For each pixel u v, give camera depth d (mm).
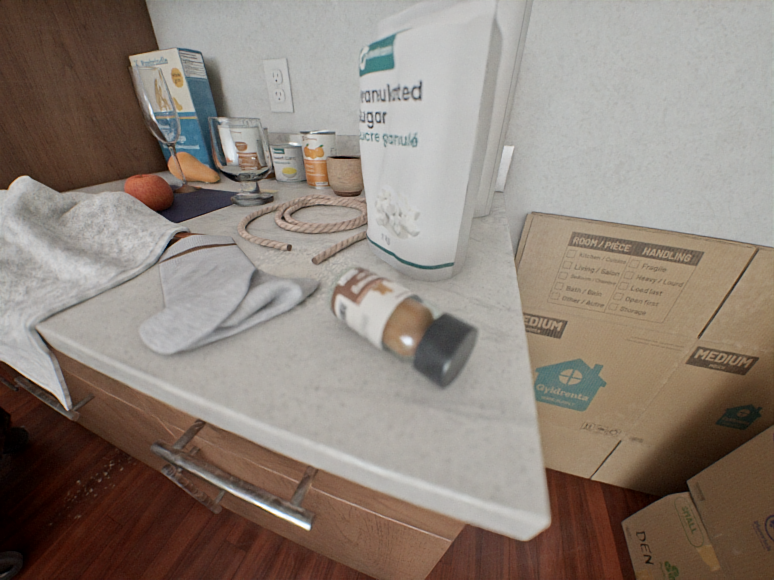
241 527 746
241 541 718
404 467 118
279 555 699
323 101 618
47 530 674
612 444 798
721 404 643
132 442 575
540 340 715
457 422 138
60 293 211
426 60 161
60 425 946
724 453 700
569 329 678
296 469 248
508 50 310
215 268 260
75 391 456
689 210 523
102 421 559
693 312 573
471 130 185
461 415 141
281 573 667
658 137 477
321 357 172
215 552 691
